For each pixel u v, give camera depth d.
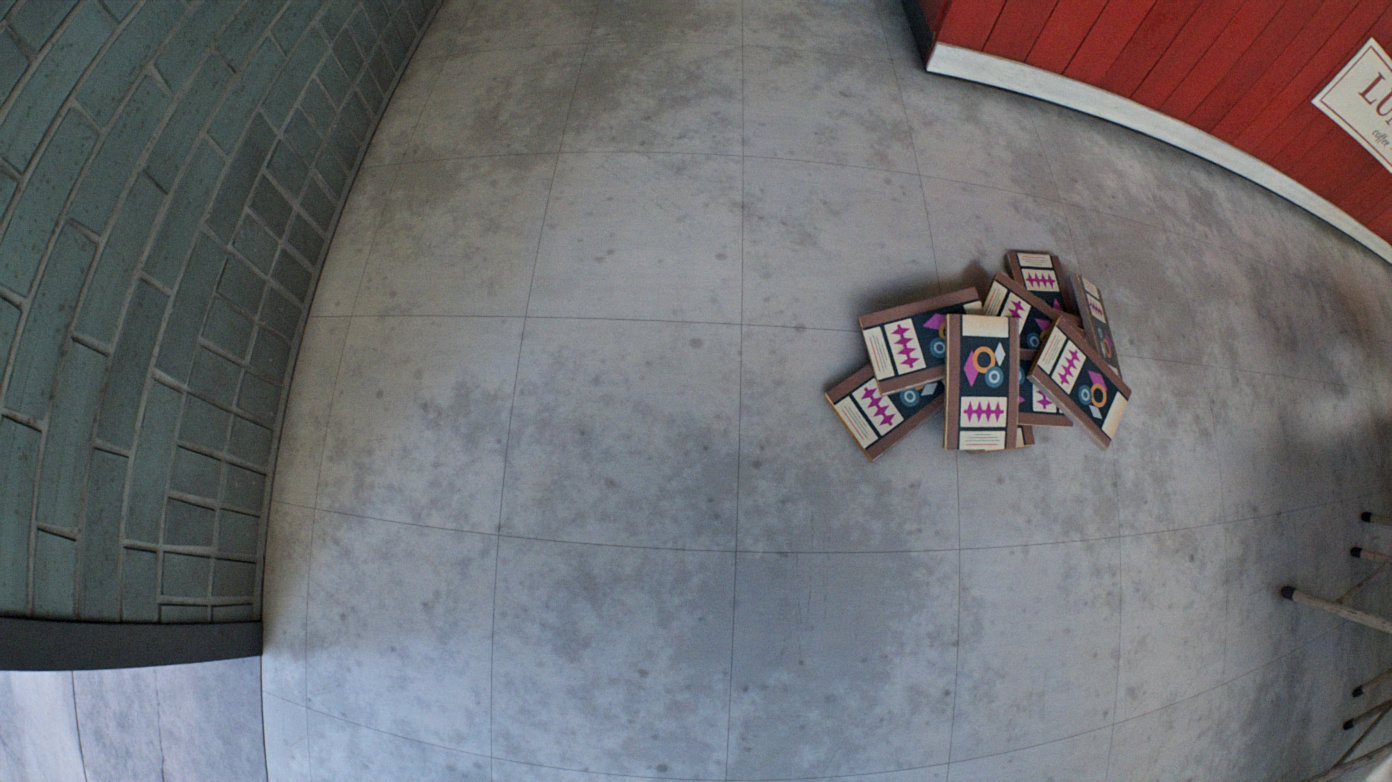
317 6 0.612
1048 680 0.630
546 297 0.784
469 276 0.793
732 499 0.706
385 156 0.868
